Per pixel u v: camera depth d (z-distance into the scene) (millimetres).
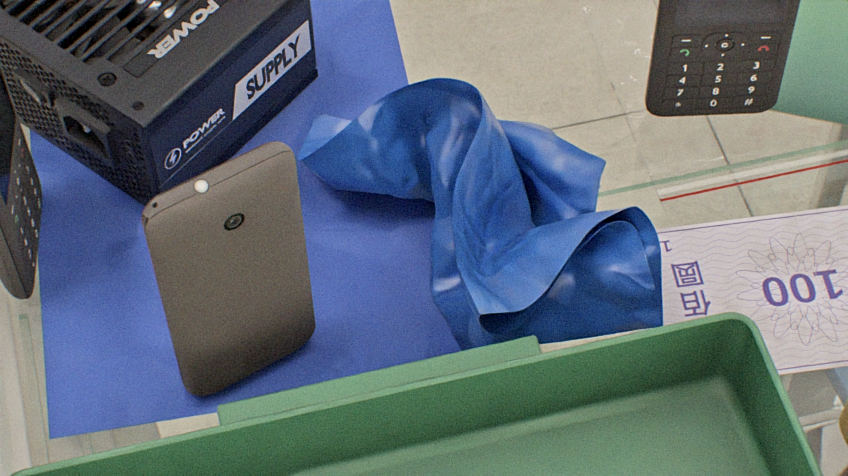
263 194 591
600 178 686
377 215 726
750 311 697
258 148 588
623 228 661
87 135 717
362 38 783
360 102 762
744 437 658
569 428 662
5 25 704
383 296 702
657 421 663
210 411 671
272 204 598
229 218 589
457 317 678
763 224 722
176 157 706
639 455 655
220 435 612
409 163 699
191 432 610
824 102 742
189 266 596
